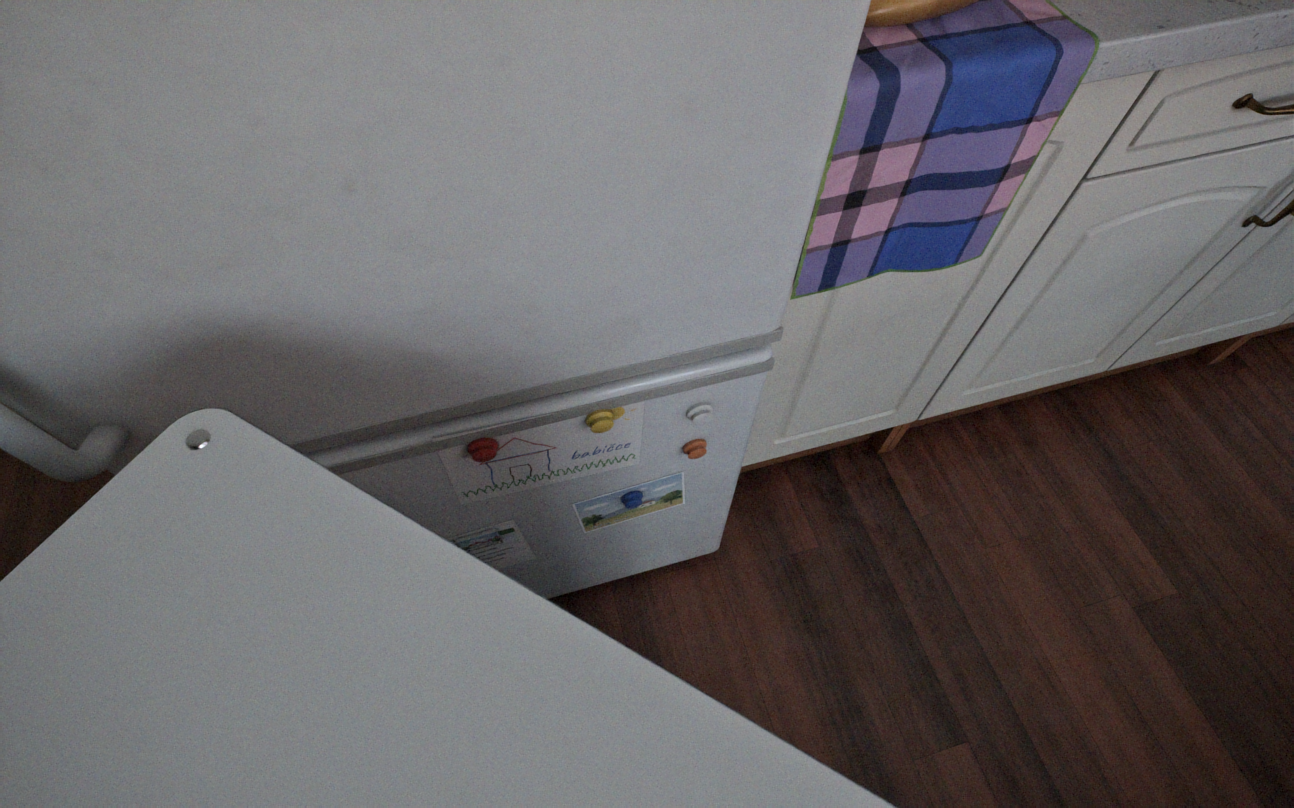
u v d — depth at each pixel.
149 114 0.317
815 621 1.141
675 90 0.385
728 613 1.148
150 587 0.292
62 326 0.402
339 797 0.249
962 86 0.542
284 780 0.252
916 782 1.013
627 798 0.249
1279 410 1.371
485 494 0.733
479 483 0.708
